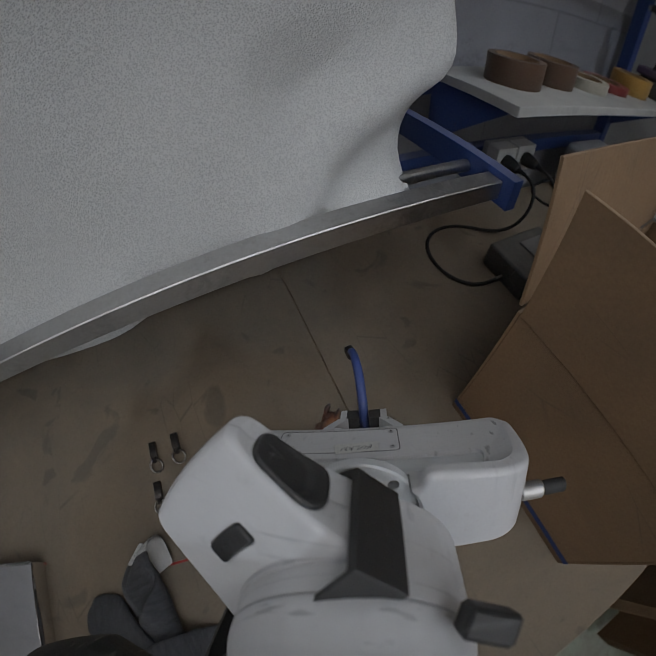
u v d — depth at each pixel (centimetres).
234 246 27.3
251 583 9.4
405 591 7.2
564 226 23.6
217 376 55.1
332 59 21.2
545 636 27.1
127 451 47.6
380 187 32.1
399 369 53.6
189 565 37.4
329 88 22.8
